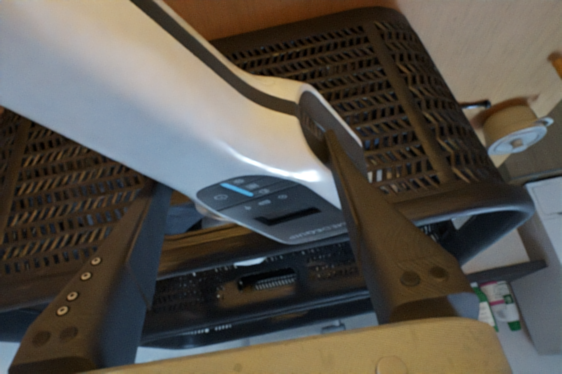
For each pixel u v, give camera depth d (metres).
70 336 0.105
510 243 2.231
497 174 0.398
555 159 2.238
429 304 0.101
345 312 1.115
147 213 0.154
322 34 0.475
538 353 2.464
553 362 2.529
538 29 0.598
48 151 0.443
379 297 0.111
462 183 0.374
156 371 0.091
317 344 0.090
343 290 0.706
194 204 0.538
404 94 0.422
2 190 0.427
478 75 0.678
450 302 0.101
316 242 0.354
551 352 2.326
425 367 0.083
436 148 0.391
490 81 0.702
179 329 0.712
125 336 0.122
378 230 0.122
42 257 0.388
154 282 0.149
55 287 0.359
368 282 0.127
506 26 0.579
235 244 0.358
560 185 2.239
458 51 0.611
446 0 0.513
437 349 0.086
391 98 0.423
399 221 0.124
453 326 0.090
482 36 0.589
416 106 0.415
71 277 0.362
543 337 2.375
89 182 0.419
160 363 0.093
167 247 0.378
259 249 0.354
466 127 0.419
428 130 0.400
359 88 0.433
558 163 2.228
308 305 0.759
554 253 2.124
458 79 0.678
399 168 0.591
